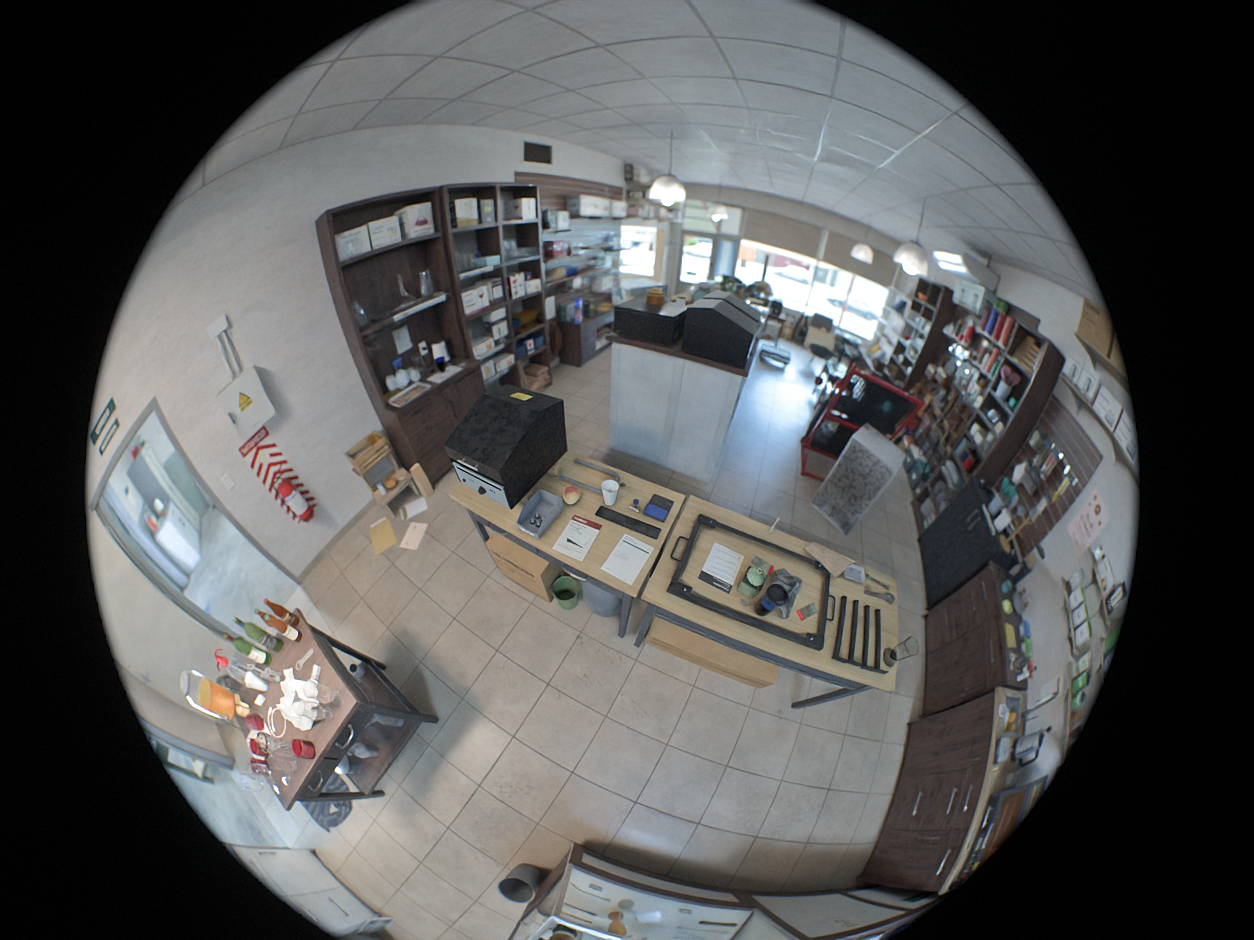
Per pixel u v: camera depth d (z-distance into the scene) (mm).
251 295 811
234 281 629
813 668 1050
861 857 555
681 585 1173
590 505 1501
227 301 652
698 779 1245
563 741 1410
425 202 1535
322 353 1553
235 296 695
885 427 2346
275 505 1526
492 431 1290
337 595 1857
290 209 701
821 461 3121
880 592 1128
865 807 859
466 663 1682
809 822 914
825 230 4213
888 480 1864
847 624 1043
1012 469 1227
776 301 4599
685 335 1972
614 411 2779
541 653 1776
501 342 2908
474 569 2155
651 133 1961
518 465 1303
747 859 819
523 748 1360
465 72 502
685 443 2639
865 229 3648
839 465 2242
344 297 1343
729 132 1583
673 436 2653
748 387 4186
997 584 995
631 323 2123
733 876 743
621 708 1561
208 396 776
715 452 2542
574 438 3214
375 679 1330
